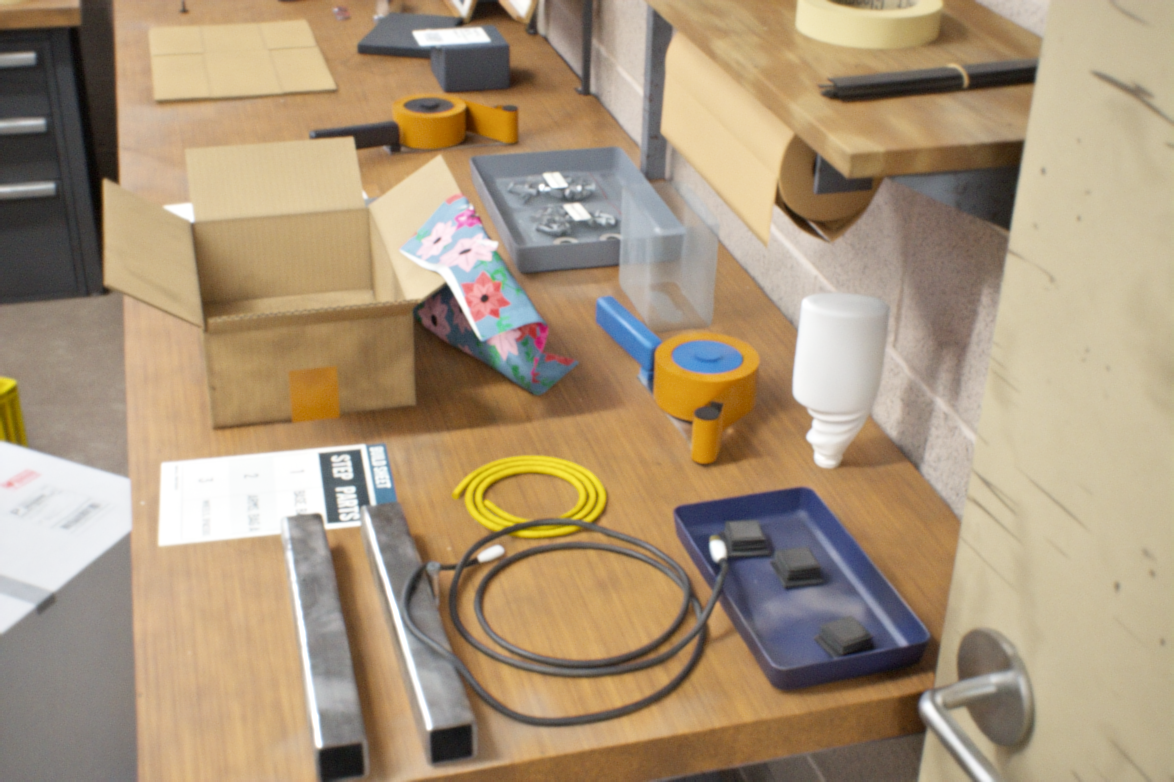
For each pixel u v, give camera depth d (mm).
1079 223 891
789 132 1257
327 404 1565
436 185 1716
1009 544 1008
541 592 1324
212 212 1743
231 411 1540
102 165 4325
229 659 1235
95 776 2109
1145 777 910
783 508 1429
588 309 1811
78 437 3257
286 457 1505
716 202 2035
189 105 2414
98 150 4305
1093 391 902
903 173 991
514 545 1384
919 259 1493
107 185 1666
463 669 1171
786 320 1799
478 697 1202
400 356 1563
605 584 1336
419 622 1222
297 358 1532
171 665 1227
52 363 3541
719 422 1498
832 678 1220
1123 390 876
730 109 1359
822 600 1320
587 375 1669
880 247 1573
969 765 969
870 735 1230
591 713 1189
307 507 1429
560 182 2102
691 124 1458
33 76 3559
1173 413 839
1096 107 861
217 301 1786
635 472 1498
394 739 1158
